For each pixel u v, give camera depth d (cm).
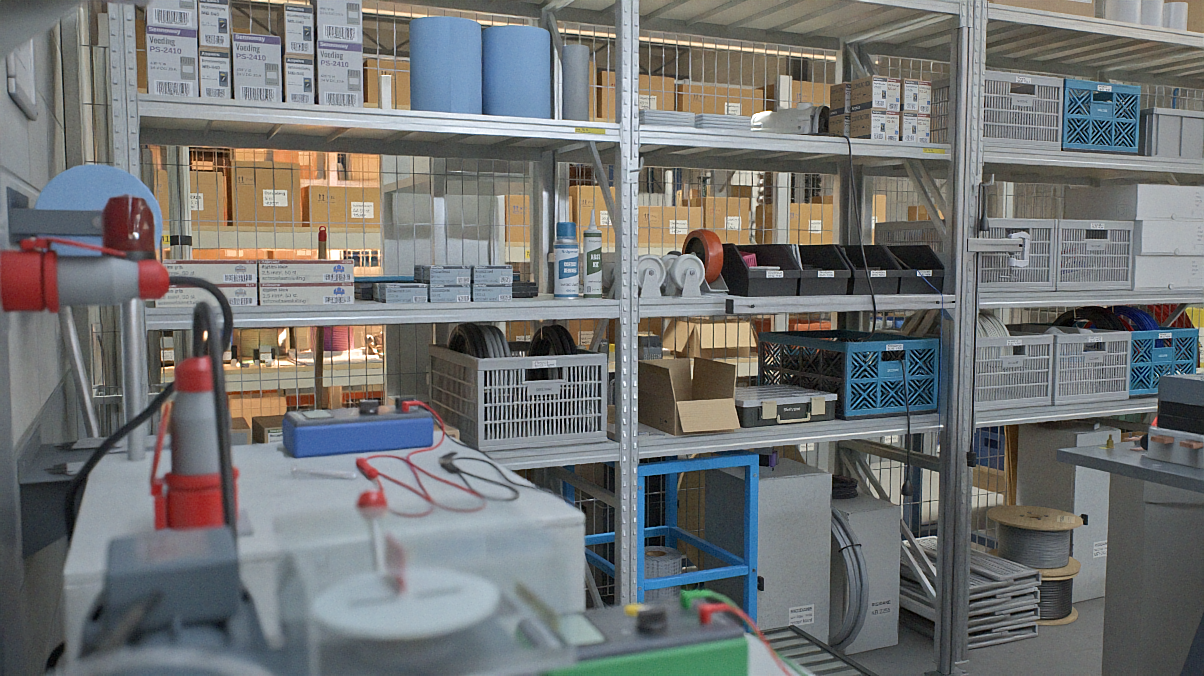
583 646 84.4
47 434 189.6
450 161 318.9
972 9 301.0
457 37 241.3
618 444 262.4
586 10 311.1
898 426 301.4
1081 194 359.0
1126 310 368.2
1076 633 343.3
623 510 263.9
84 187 151.3
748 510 287.8
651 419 287.6
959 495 303.6
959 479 303.1
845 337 350.7
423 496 115.4
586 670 83.1
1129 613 266.6
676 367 301.7
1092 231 354.0
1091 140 329.6
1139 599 257.1
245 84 221.6
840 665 244.3
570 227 258.0
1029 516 366.2
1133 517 264.6
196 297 220.5
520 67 250.3
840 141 284.7
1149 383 349.8
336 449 140.5
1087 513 372.5
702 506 369.0
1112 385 340.4
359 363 475.6
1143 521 255.0
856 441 354.5
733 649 87.9
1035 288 323.0
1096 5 737.9
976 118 304.7
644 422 292.3
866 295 293.7
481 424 248.5
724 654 87.6
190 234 306.1
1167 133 344.3
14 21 80.1
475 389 249.5
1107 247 349.0
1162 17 344.7
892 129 298.0
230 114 217.4
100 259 113.9
